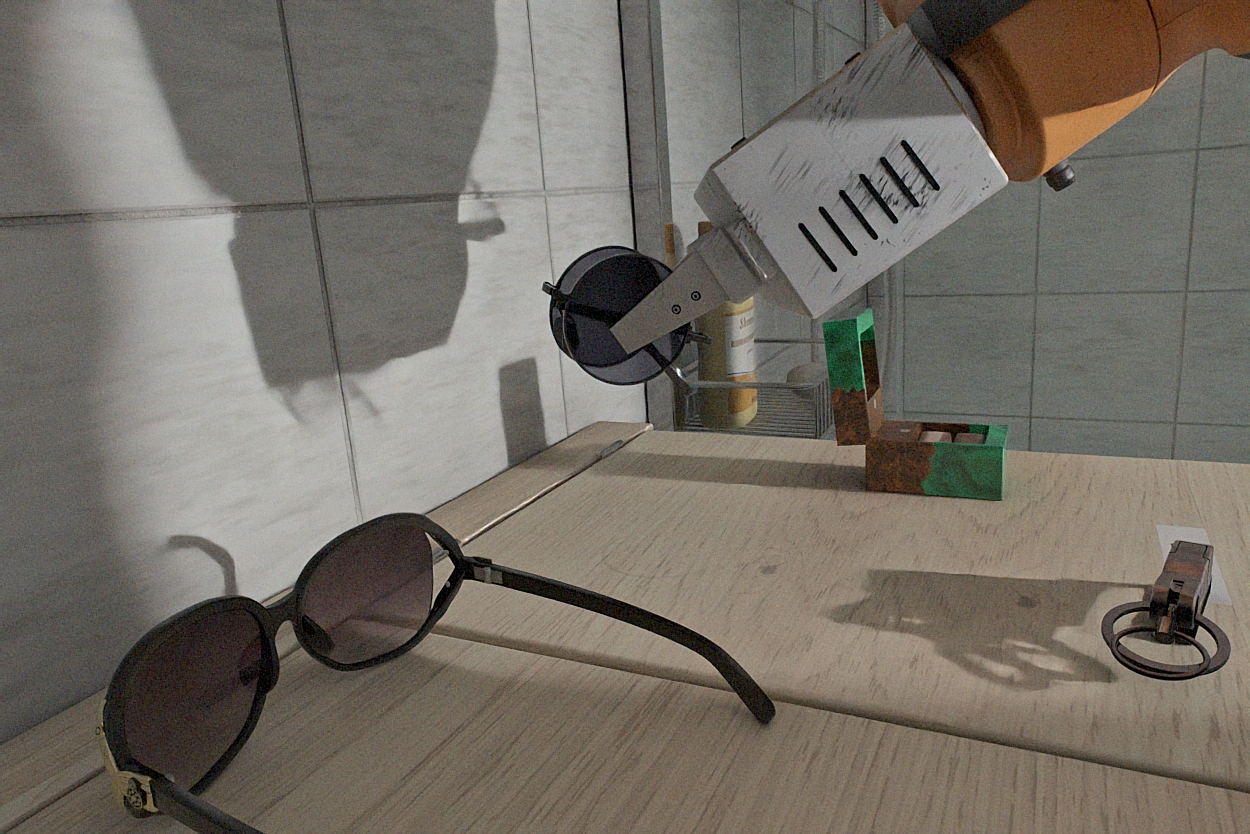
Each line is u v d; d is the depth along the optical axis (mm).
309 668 313
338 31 399
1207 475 435
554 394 584
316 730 275
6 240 279
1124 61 294
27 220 286
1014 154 329
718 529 413
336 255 404
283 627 347
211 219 345
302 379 390
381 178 428
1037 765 234
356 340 418
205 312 344
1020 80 292
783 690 278
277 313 376
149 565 327
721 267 300
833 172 283
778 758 245
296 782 250
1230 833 205
